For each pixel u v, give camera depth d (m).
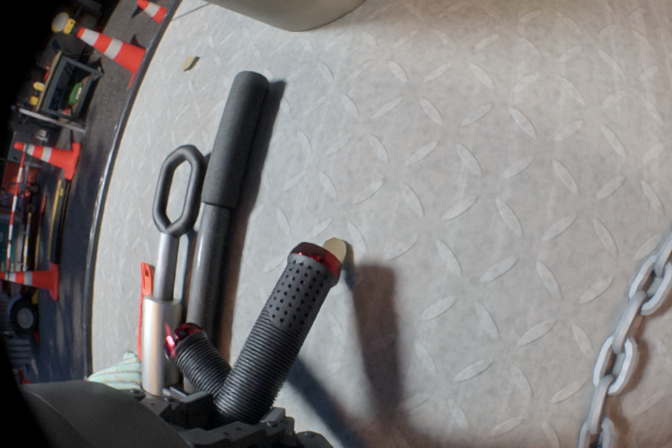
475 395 0.203
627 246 0.179
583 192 0.193
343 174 0.253
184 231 0.280
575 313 0.187
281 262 0.264
